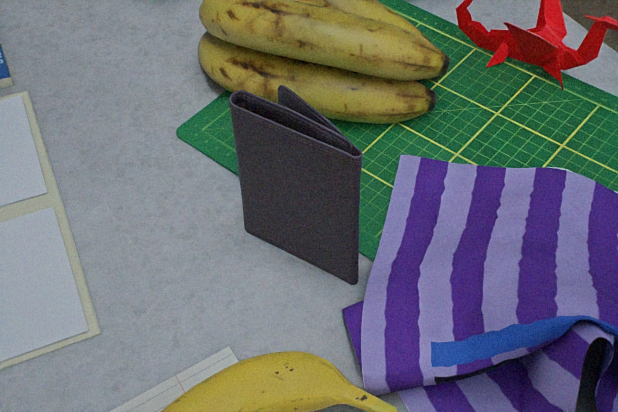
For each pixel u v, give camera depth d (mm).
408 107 571
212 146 579
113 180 564
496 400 452
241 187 502
